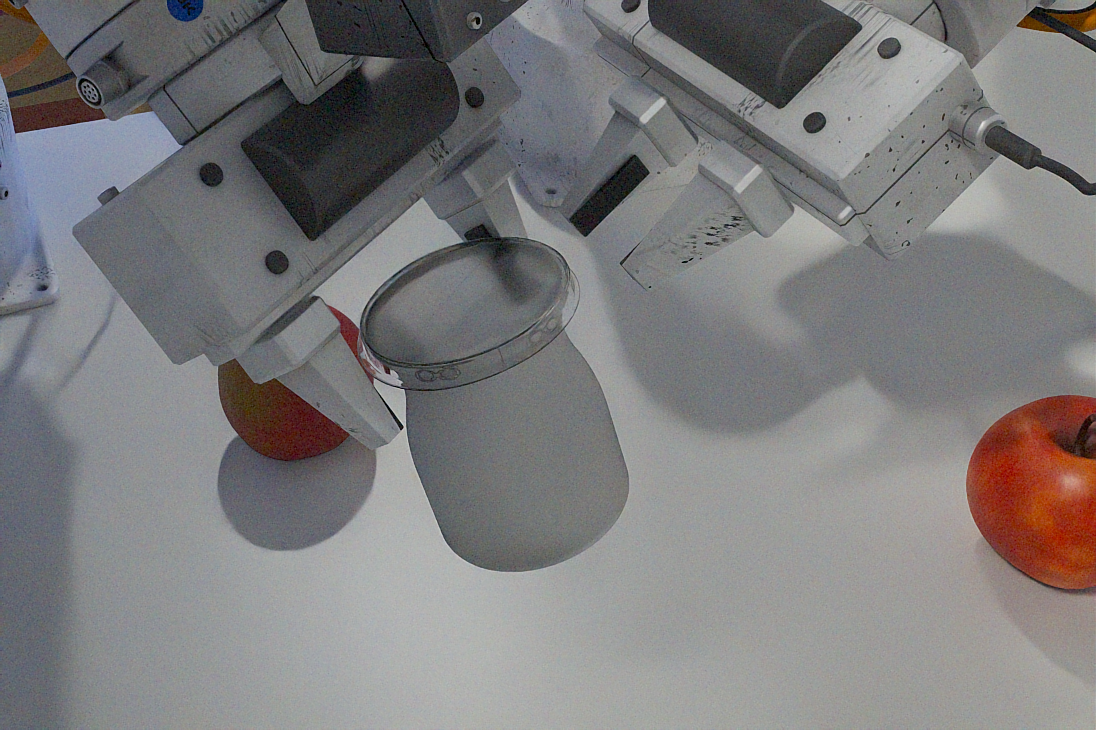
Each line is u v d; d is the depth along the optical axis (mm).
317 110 445
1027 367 747
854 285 789
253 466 684
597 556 651
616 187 499
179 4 427
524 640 618
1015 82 938
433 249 802
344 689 598
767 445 703
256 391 651
